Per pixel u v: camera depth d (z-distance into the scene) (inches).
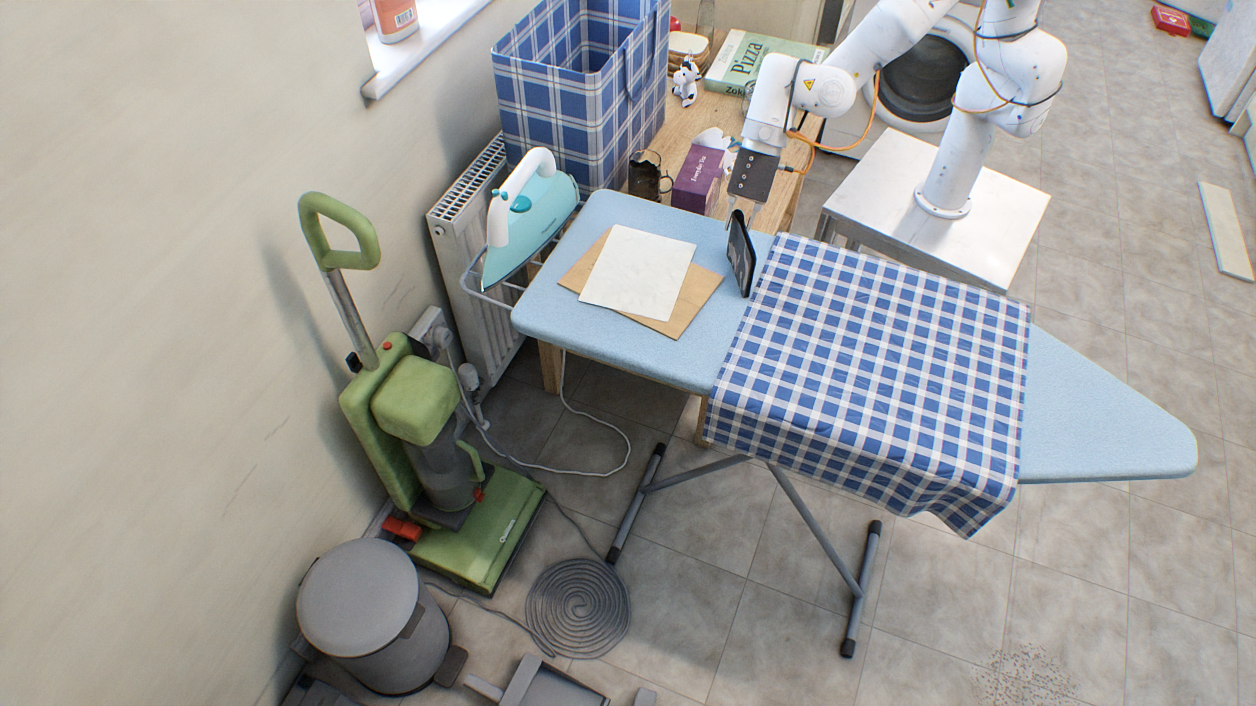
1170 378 87.38
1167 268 99.77
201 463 45.19
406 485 64.11
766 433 42.97
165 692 47.46
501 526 71.12
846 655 66.14
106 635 40.92
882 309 46.75
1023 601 69.96
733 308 46.64
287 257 47.11
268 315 47.13
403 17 50.77
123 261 35.19
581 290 47.20
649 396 84.53
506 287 72.78
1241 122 120.60
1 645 33.58
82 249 32.68
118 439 38.21
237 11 36.63
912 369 43.79
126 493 39.80
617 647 67.10
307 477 57.04
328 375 55.58
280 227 45.58
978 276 53.86
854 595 70.40
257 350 47.15
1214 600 69.52
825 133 110.04
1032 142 117.40
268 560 55.23
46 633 36.43
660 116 64.85
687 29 77.85
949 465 39.51
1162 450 40.45
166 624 45.94
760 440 43.84
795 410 41.54
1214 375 87.81
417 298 64.46
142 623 43.71
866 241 58.18
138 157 34.06
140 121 33.46
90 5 28.77
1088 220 105.58
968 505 40.83
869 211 58.08
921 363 44.08
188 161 37.10
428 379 54.54
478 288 67.29
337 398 57.68
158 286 37.86
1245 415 83.99
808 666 66.23
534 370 86.60
